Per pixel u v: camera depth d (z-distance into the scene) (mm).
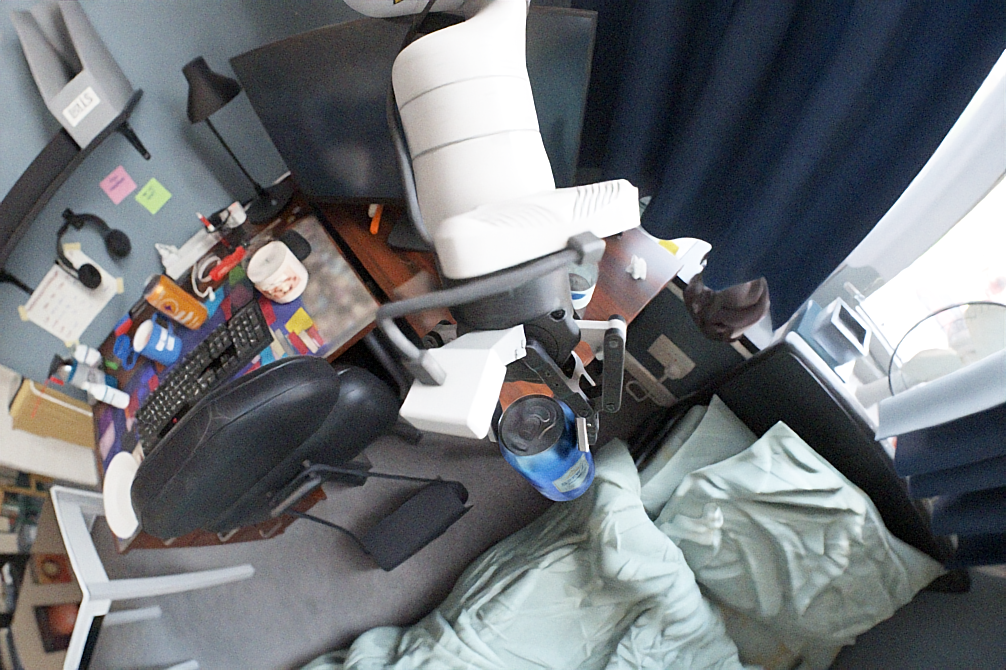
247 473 363
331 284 627
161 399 496
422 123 131
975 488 191
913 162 178
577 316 199
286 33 529
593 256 119
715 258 509
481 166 135
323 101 395
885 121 214
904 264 374
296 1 479
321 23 567
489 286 106
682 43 336
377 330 1416
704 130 378
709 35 334
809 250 421
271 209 722
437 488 902
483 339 164
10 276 262
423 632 639
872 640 370
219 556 974
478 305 168
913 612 315
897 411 355
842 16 168
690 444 709
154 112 422
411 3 115
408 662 537
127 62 290
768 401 618
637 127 462
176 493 265
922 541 326
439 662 517
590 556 578
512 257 113
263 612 890
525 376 216
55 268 383
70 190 339
